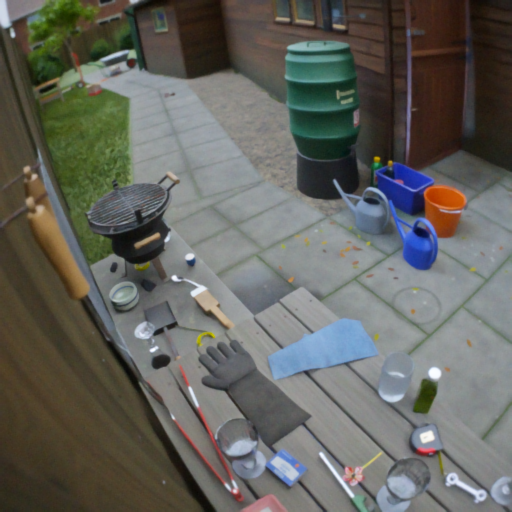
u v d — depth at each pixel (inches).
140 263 60.41
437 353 67.68
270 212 110.00
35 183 16.70
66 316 20.59
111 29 596.89
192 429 32.78
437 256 87.83
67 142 198.35
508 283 77.67
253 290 87.17
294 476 27.68
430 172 118.66
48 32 484.07
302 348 37.30
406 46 87.04
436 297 78.24
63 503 5.92
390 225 99.08
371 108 107.92
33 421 7.61
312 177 109.18
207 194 122.63
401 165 106.22
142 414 33.50
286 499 26.90
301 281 87.44
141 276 64.42
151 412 45.51
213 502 27.22
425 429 28.57
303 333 39.84
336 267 89.47
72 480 7.97
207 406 34.54
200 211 115.31
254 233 103.30
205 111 193.81
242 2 192.06
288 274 89.71
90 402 14.77
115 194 59.85
